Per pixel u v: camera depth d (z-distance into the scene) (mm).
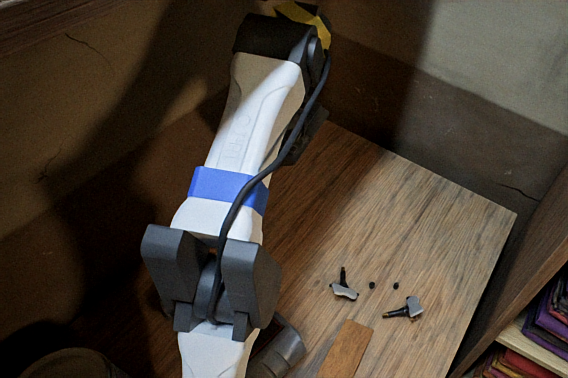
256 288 342
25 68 432
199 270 368
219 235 328
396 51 827
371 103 956
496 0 670
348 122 1037
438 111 880
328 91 995
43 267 555
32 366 471
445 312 748
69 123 499
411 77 853
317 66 445
